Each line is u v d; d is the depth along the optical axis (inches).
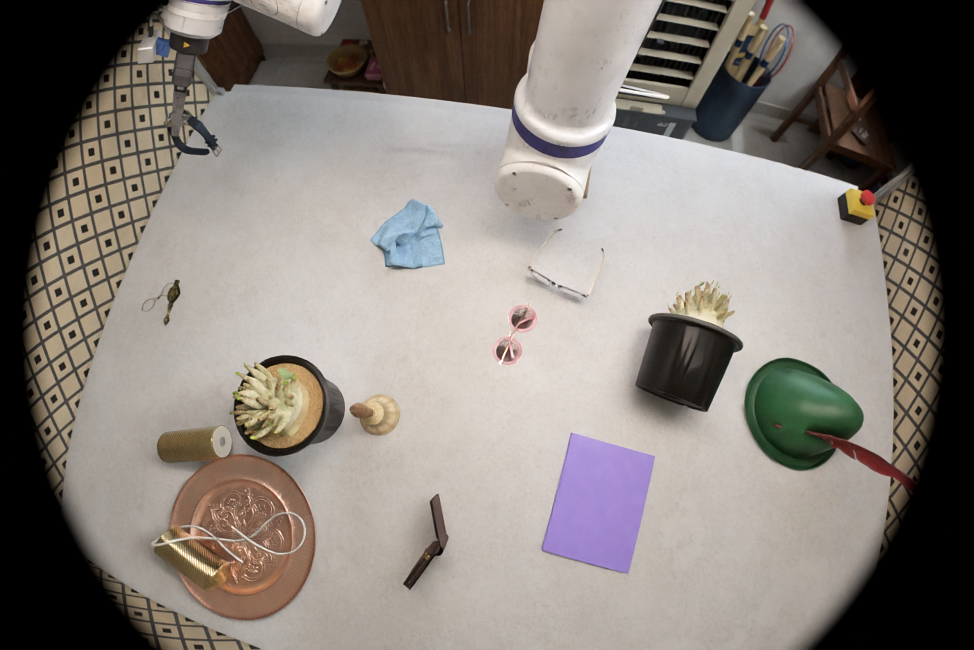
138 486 30.23
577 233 35.72
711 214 36.10
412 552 28.93
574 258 35.07
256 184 37.83
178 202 37.59
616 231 35.72
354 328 33.67
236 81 80.39
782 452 30.06
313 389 27.15
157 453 30.99
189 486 29.86
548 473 30.32
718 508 29.29
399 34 65.07
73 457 30.79
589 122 21.51
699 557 28.36
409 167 37.90
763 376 31.76
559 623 27.40
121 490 30.11
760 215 36.06
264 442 26.26
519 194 27.44
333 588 28.24
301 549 28.68
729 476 29.91
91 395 32.36
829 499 29.08
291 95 40.92
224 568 27.19
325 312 34.10
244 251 35.85
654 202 36.48
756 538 28.56
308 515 29.29
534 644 27.02
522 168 24.90
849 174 78.21
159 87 34.04
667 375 27.06
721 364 26.73
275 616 27.63
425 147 38.50
